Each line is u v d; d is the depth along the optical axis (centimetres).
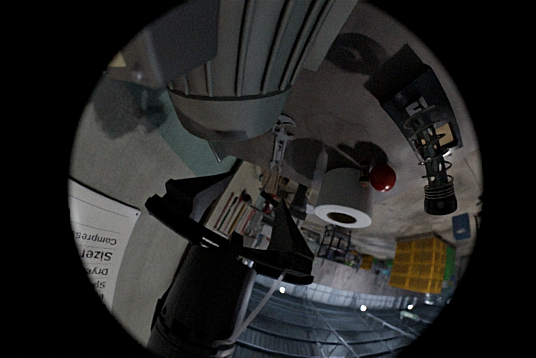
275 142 32.7
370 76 11.1
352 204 23.9
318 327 428.4
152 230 25.7
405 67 7.2
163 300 5.1
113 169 12.3
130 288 16.7
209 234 9.6
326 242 714.9
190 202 8.5
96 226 9.3
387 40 5.8
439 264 114.5
